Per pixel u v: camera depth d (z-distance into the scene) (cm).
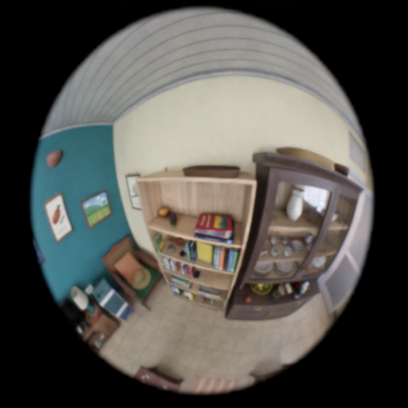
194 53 31.0
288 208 57.1
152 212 98.7
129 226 164.0
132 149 105.8
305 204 64.1
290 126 52.6
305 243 63.9
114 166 124.7
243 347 54.8
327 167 25.3
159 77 51.4
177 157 92.5
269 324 75.2
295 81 28.9
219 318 106.9
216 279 103.7
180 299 138.5
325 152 43.0
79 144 57.2
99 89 27.5
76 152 55.8
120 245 133.9
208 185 90.5
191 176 62.7
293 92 37.7
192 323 100.9
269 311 69.0
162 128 86.4
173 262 108.7
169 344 64.1
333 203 29.8
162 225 92.4
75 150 53.4
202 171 58.4
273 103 50.9
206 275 109.4
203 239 75.7
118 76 28.9
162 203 114.2
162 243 107.5
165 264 115.0
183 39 17.3
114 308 67.1
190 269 101.2
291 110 46.6
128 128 97.5
